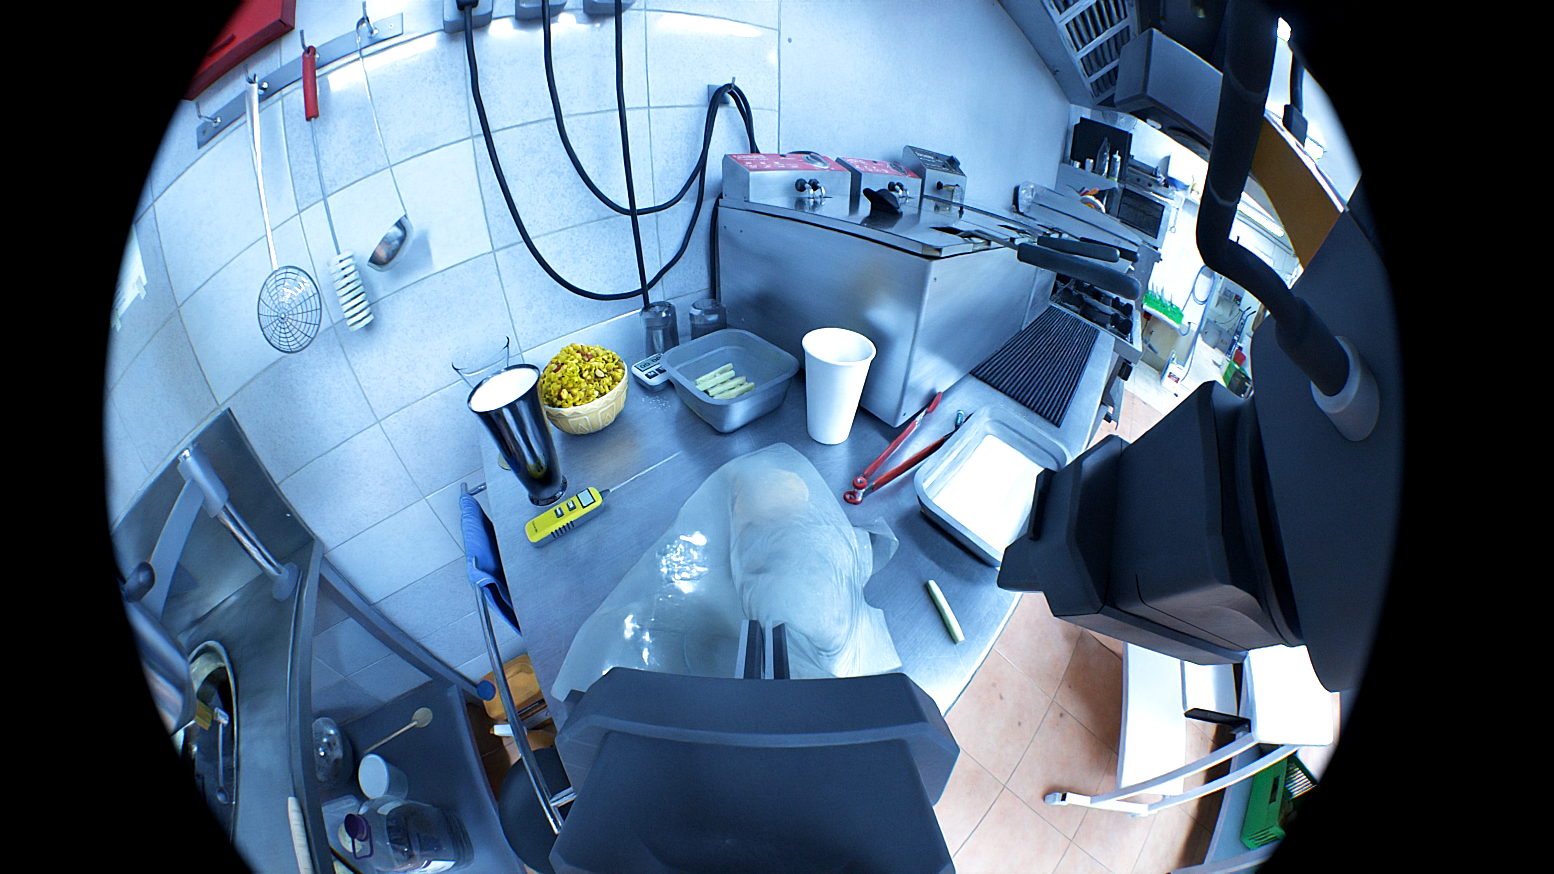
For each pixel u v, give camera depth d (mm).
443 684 687
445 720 632
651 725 79
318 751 366
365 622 481
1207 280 1839
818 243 489
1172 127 50
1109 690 800
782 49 570
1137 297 280
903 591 341
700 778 66
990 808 641
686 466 474
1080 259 325
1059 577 84
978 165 1224
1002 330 679
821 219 461
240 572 250
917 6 652
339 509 433
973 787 703
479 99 313
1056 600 87
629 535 394
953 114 978
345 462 422
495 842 436
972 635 298
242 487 250
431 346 476
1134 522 67
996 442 499
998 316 619
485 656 827
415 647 620
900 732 76
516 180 448
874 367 499
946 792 710
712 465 476
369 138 258
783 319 615
